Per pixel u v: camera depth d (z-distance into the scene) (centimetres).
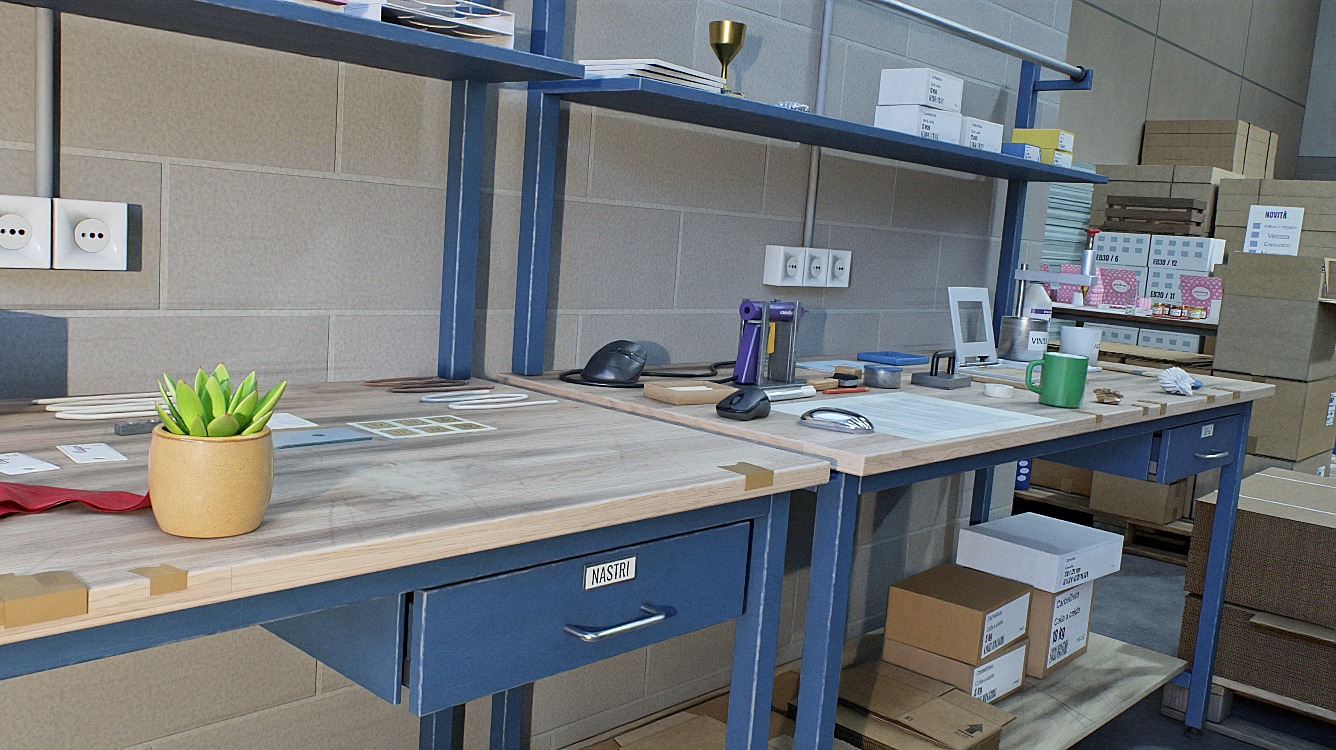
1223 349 451.8
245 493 87.6
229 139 153.6
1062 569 261.5
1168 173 834.0
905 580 255.1
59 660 77.8
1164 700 296.6
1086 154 956.7
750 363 196.1
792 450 149.5
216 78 151.1
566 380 186.0
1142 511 454.9
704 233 226.8
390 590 97.1
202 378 88.2
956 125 247.5
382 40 137.5
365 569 90.2
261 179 157.7
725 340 236.5
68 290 141.4
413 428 136.6
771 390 194.7
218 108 151.8
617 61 177.2
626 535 117.9
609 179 205.8
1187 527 449.9
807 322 256.8
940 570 265.1
